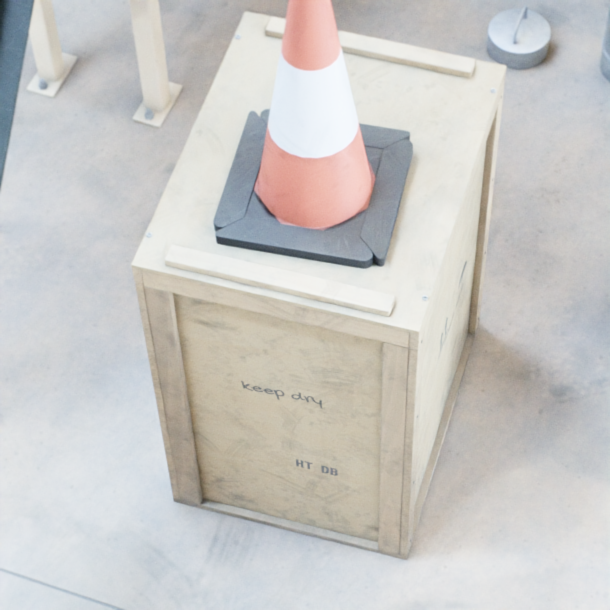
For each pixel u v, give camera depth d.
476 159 3.044
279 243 2.899
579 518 3.559
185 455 3.396
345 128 2.797
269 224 2.921
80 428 3.670
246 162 2.995
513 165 4.074
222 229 2.915
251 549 3.515
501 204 4.009
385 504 3.336
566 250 3.937
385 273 2.894
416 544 3.524
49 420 3.681
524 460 3.634
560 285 3.883
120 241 3.944
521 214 3.994
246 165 2.992
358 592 3.464
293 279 2.866
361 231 2.914
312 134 2.772
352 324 2.866
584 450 3.648
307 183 2.850
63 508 3.565
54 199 4.009
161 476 3.607
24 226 3.966
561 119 4.153
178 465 3.438
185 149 3.039
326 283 2.862
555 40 4.295
